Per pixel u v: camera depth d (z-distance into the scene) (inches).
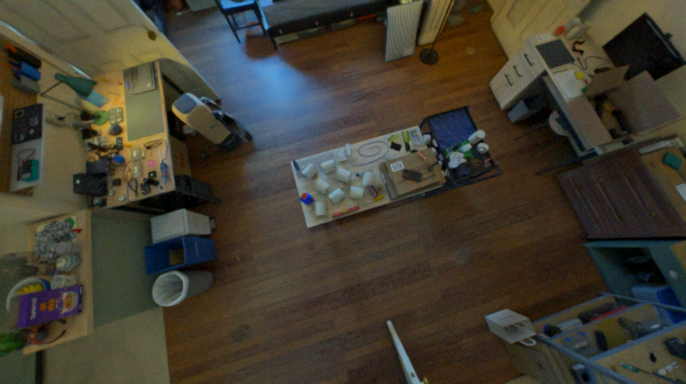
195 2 124.83
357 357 86.29
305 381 84.39
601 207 88.18
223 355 86.49
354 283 92.79
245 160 106.07
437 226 98.43
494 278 93.18
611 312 80.33
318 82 116.56
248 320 89.46
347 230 98.06
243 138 104.52
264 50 121.58
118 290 70.13
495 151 107.04
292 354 86.56
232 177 104.02
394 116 111.67
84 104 74.44
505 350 86.79
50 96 69.36
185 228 81.92
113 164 72.38
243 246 96.45
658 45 68.12
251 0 106.58
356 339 87.79
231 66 119.07
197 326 88.95
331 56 120.55
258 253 95.74
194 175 104.28
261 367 85.51
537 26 101.03
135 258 78.61
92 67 81.22
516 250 95.91
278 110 112.57
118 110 77.79
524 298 91.30
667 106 67.39
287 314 89.98
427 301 91.09
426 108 112.75
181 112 78.47
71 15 66.07
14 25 64.10
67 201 65.75
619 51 76.87
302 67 118.85
